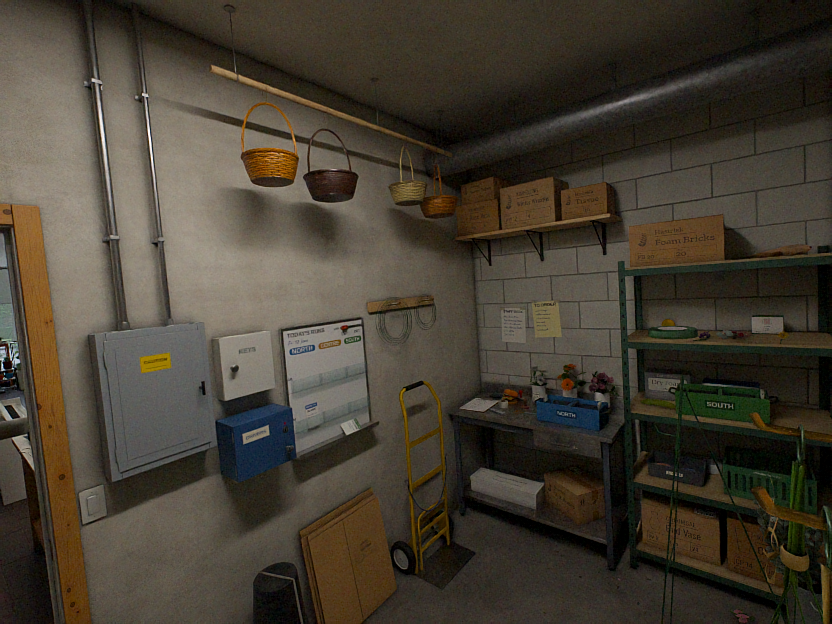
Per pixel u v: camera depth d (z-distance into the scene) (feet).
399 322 8.857
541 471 10.601
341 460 7.524
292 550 6.685
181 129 5.474
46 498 4.357
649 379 8.322
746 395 7.138
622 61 7.167
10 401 15.584
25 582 8.824
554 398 9.148
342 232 7.642
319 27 5.650
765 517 5.935
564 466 10.191
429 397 9.645
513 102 8.437
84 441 4.614
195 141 5.612
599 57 6.978
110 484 4.795
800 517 0.828
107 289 4.806
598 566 8.071
